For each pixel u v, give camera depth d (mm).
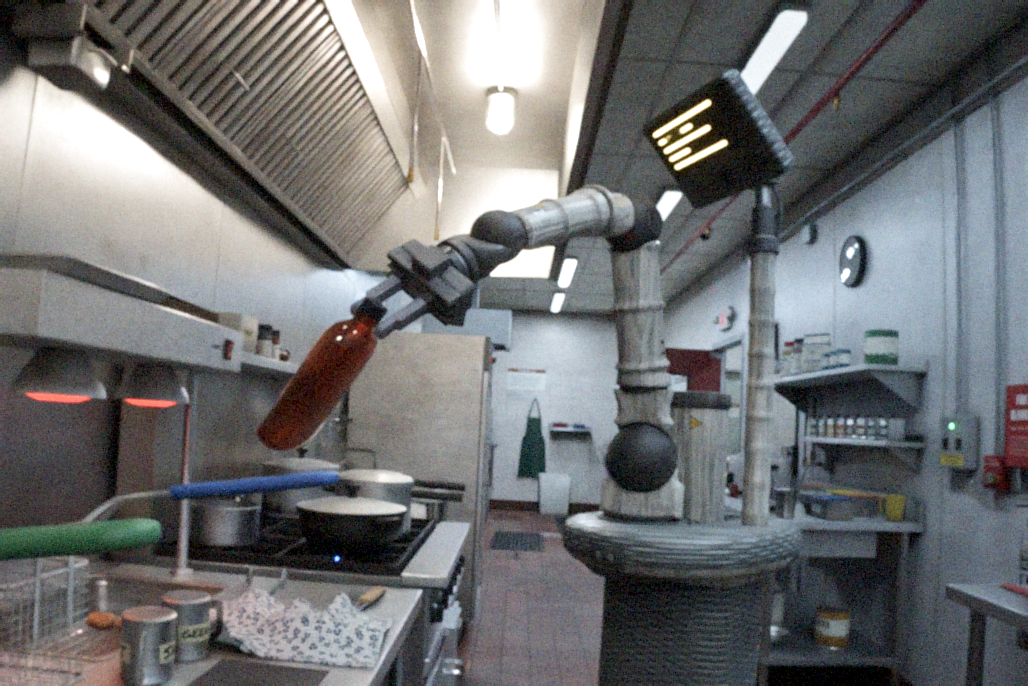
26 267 971
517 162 3718
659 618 1267
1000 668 2573
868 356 3414
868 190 3944
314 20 1979
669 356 7171
